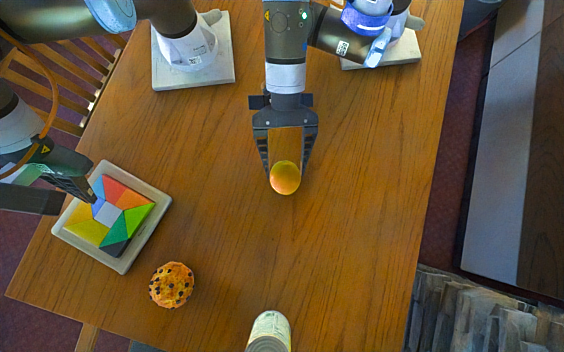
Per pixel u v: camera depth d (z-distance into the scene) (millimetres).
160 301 415
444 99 560
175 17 435
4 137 257
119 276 482
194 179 521
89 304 471
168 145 536
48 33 256
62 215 488
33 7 235
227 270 485
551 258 752
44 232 498
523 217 879
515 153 991
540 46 1025
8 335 1122
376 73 572
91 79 754
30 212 270
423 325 570
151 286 424
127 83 565
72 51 686
